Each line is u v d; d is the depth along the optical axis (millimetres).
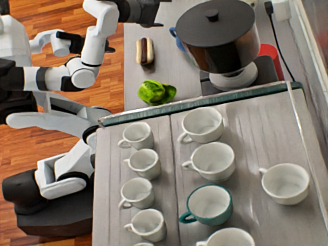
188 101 1354
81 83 2049
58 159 2825
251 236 1132
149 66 2269
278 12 1936
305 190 1103
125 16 1990
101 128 1429
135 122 1412
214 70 1562
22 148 3430
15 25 2185
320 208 1086
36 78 2013
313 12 984
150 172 1251
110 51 2715
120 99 3485
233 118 1340
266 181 1148
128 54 2349
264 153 1253
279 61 1952
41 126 2442
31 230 2871
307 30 1489
